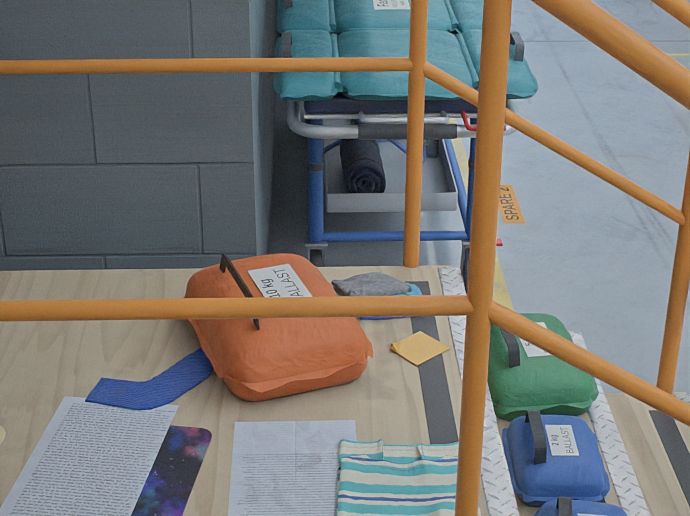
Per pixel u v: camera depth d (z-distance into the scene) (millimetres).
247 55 2666
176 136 2745
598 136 4731
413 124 2560
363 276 2585
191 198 2815
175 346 2413
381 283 2551
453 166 3927
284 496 2011
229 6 2615
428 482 2031
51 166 2765
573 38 5795
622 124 4842
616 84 5245
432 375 2327
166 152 2761
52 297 2578
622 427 2770
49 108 2703
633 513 2240
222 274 2417
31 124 2718
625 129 4796
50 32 2625
